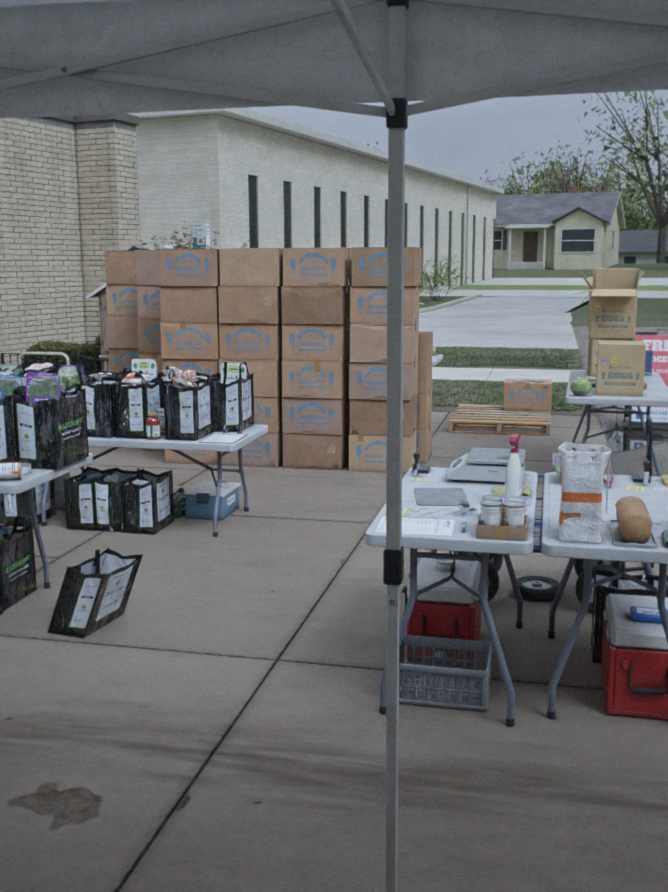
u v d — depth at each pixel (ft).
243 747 11.193
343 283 25.183
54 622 14.631
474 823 9.653
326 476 25.458
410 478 14.213
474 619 13.239
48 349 38.196
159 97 7.037
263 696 12.512
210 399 20.382
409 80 6.637
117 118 40.341
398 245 6.702
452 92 6.595
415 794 10.185
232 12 6.805
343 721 11.818
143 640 14.396
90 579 14.256
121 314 29.942
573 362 53.582
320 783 10.409
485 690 11.961
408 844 9.309
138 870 8.928
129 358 30.140
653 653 11.651
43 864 9.024
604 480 13.759
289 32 6.740
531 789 10.271
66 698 12.481
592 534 10.856
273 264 25.480
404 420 25.521
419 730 11.581
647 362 26.846
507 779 10.472
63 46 7.135
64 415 15.098
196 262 25.911
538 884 8.700
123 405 19.813
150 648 14.116
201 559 18.340
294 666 13.441
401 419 6.968
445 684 12.086
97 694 12.593
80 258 42.082
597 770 10.650
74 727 11.696
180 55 6.943
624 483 13.827
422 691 12.547
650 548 10.681
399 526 7.085
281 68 6.792
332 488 24.094
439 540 11.119
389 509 7.073
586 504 10.802
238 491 22.135
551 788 10.289
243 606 15.808
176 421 19.648
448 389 42.338
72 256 41.566
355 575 17.355
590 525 10.848
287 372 25.928
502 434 31.584
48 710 12.146
